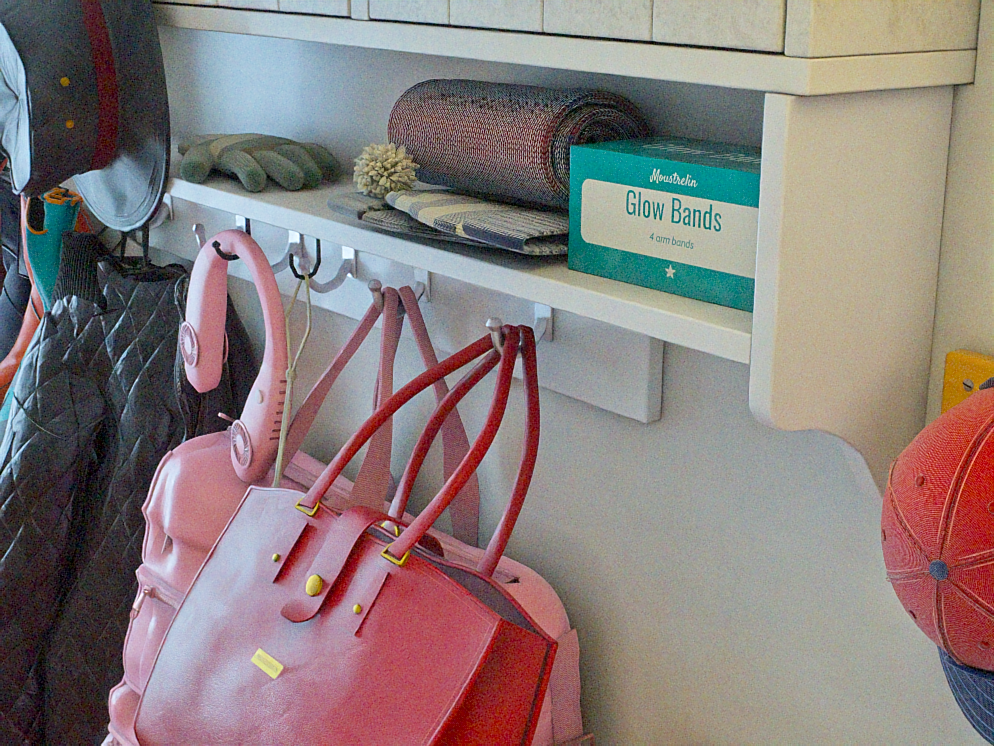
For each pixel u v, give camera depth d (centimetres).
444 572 119.1
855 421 92.6
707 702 118.2
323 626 112.8
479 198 120.7
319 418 158.8
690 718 120.1
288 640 114.5
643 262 99.0
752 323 90.4
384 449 130.4
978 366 91.4
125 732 151.0
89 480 179.0
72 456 173.9
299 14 122.8
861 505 102.7
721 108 106.0
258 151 140.4
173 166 149.8
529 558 133.6
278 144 141.7
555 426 127.7
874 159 88.2
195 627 123.2
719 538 114.2
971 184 91.8
